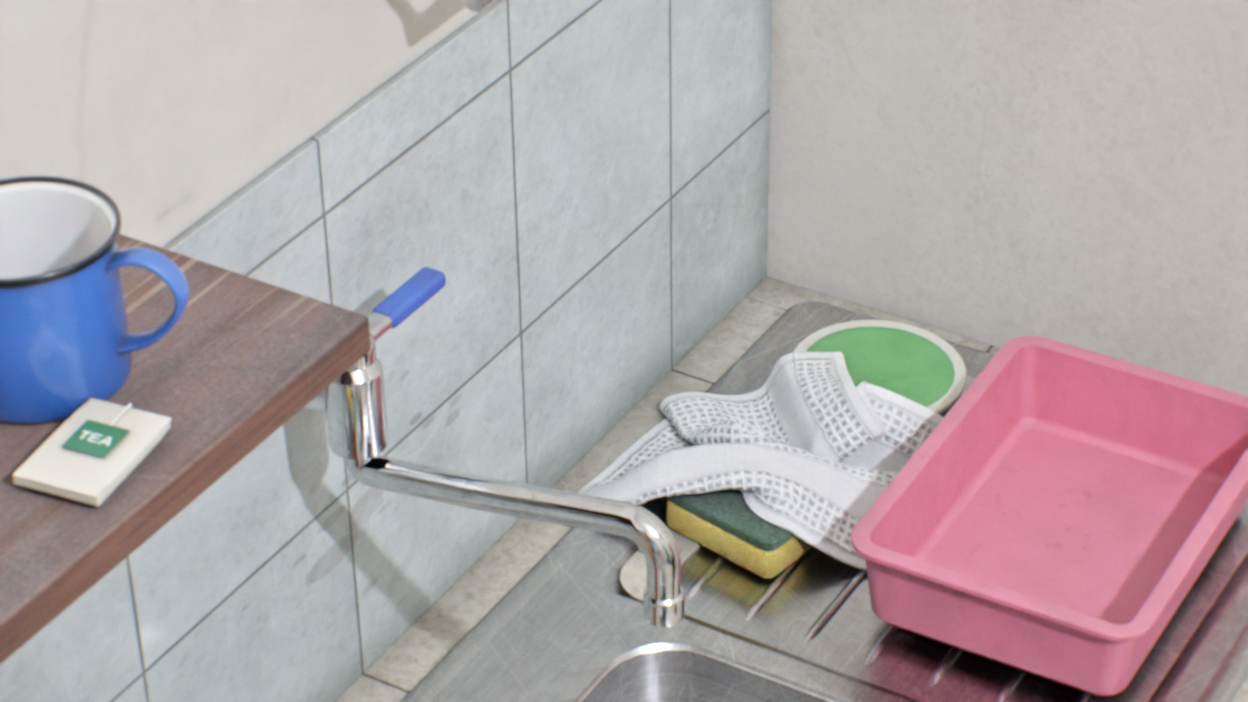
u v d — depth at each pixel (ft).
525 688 6.380
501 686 6.386
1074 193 7.169
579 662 6.451
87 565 4.160
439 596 6.654
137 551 5.523
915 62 7.221
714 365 7.430
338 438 5.641
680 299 7.339
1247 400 6.842
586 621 6.569
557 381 6.867
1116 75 6.934
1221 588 6.679
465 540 6.688
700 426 7.102
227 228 5.478
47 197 4.491
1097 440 7.068
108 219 4.418
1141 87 6.915
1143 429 6.996
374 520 6.289
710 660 6.483
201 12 5.257
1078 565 6.678
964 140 7.263
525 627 6.553
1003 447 7.052
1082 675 6.291
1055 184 7.185
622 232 6.944
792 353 7.203
